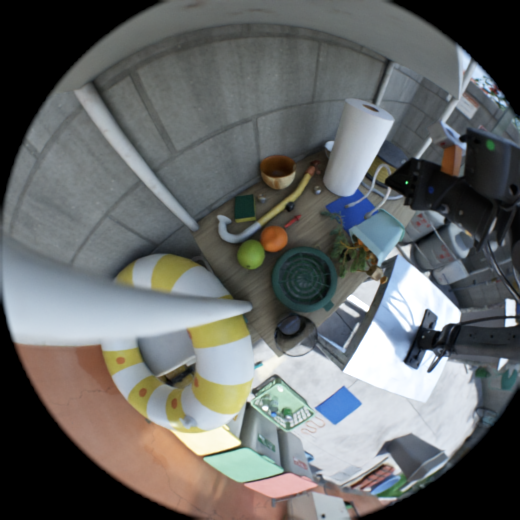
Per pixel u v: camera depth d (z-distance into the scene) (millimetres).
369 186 465
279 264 357
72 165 82
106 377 315
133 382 205
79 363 214
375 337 324
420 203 154
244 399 229
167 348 336
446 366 773
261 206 450
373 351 311
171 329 76
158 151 206
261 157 405
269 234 371
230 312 188
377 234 297
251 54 133
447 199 110
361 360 306
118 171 170
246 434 487
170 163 245
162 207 312
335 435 692
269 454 389
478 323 377
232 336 257
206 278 304
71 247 153
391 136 852
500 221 52
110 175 161
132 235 294
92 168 121
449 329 204
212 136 262
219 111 219
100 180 149
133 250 325
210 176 347
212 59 114
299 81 234
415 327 321
